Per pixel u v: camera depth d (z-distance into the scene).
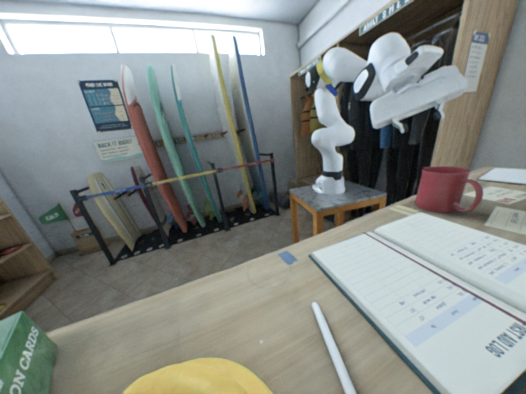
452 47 0.928
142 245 2.166
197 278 1.495
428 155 1.159
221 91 1.866
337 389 0.134
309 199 0.956
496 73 0.996
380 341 0.162
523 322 0.146
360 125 1.454
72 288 1.545
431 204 0.372
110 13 1.725
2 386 0.117
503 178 0.486
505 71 0.978
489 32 0.840
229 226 2.369
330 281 0.241
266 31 2.356
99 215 2.245
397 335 0.156
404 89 0.414
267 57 2.468
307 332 0.181
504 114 1.024
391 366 0.142
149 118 2.151
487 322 0.152
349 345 0.163
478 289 0.185
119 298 1.368
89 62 1.778
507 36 0.927
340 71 0.660
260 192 2.519
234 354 0.170
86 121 1.916
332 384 0.138
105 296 1.405
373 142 1.605
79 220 2.170
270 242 1.887
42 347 0.171
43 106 1.739
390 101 0.443
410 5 1.012
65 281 1.656
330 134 0.860
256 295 0.237
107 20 1.755
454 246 0.248
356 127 1.468
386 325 0.166
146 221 2.504
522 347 0.131
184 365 0.116
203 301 0.238
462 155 1.123
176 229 2.386
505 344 0.135
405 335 0.155
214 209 2.311
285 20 2.357
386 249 0.271
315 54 2.351
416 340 0.149
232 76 2.109
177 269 1.644
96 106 1.912
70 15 1.619
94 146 2.014
